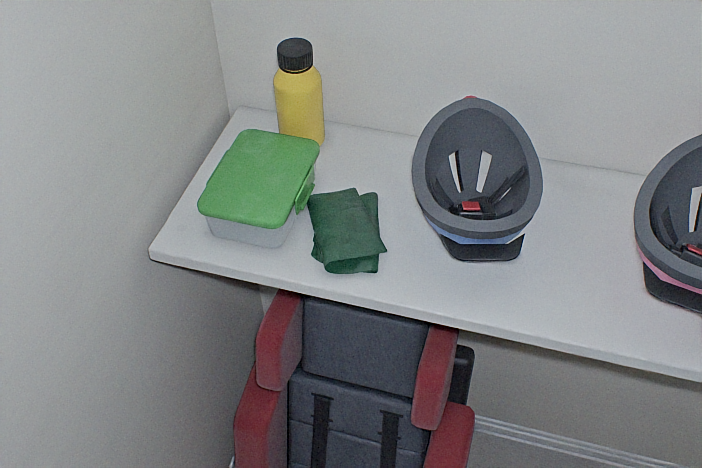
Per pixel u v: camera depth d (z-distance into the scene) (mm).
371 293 974
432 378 1220
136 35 942
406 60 1090
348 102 1173
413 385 1357
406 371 1344
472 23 1019
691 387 1414
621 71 1006
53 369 910
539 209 1067
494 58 1046
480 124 1038
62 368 929
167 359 1216
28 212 807
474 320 942
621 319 938
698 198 1074
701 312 845
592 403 1536
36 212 820
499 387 1589
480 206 1017
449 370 1255
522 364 1511
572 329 930
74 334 940
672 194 988
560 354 1455
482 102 1024
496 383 1582
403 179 1113
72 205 882
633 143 1078
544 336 924
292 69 1059
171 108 1065
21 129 770
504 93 1081
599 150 1103
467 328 954
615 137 1080
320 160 1145
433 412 1247
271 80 1186
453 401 1399
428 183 1010
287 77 1071
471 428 1379
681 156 962
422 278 988
